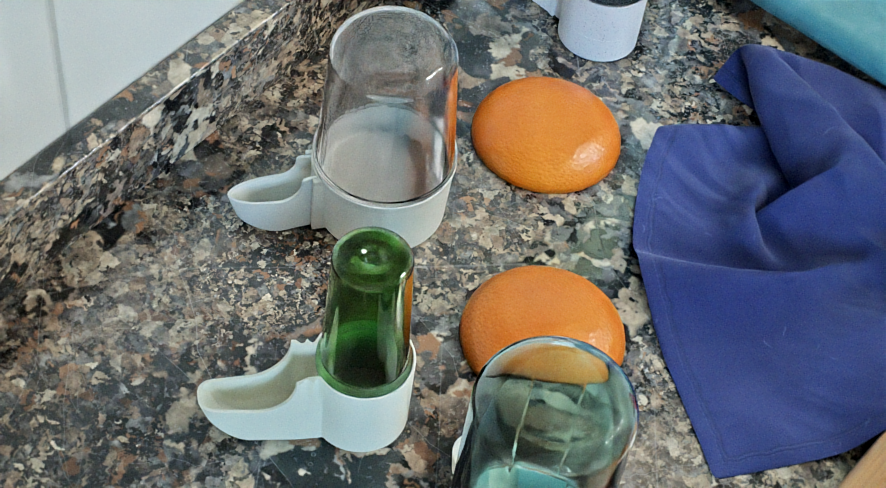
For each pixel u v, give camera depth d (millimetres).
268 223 719
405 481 650
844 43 815
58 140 683
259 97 777
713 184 766
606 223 747
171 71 714
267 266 713
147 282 701
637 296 722
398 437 663
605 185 762
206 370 675
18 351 672
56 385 663
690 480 663
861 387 692
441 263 723
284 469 649
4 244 662
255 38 741
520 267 715
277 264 714
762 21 847
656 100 801
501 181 757
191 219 725
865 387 691
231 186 740
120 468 641
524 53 813
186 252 713
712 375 697
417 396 677
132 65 705
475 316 693
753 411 686
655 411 683
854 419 683
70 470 638
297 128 766
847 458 677
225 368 677
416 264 721
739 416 684
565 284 702
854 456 678
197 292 700
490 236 736
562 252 734
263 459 651
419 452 660
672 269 719
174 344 682
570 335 683
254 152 754
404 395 635
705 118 797
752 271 715
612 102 797
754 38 838
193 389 669
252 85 764
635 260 735
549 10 832
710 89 810
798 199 740
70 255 706
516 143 754
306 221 726
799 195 739
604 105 783
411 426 667
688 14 844
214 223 725
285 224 723
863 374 697
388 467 654
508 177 754
